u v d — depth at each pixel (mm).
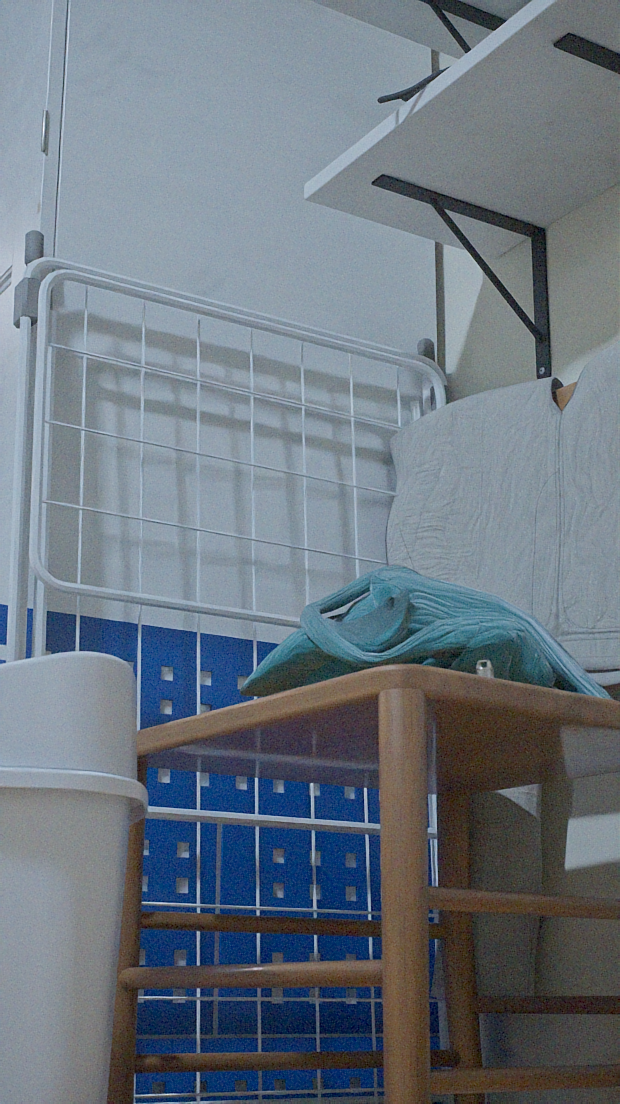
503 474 1624
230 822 1508
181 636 1616
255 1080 1534
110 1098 1299
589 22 1416
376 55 1971
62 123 1694
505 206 1743
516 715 1154
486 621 1255
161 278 1714
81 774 1001
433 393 1850
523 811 1578
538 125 1582
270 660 1259
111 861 1025
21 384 1546
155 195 1736
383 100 1561
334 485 1774
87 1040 986
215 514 1679
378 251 1894
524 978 1561
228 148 1807
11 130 1805
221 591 1660
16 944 976
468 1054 1511
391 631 1235
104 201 1697
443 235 1809
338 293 1845
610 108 1552
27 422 1552
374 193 1716
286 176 1844
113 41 1755
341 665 1252
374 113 1945
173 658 1605
